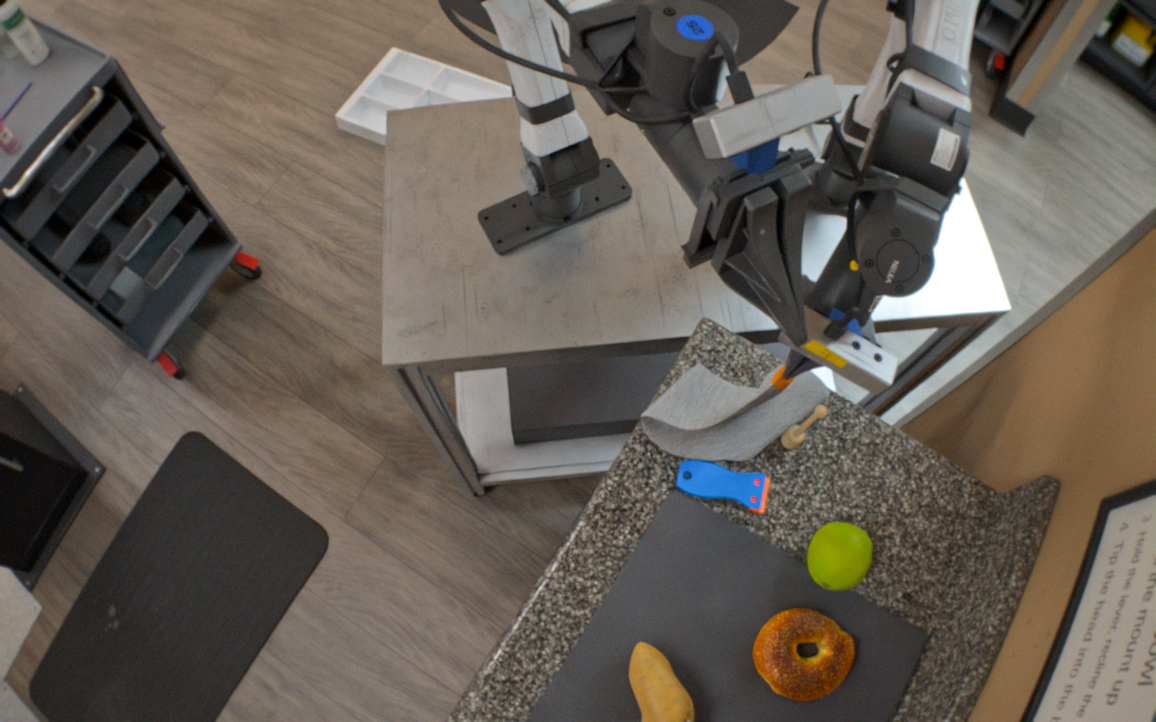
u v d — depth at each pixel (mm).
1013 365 991
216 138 2041
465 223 953
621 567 745
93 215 1259
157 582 1583
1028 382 901
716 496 763
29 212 1101
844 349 521
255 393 1758
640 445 788
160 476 1674
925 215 474
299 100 2083
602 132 1006
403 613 1581
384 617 1577
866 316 589
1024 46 1986
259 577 1596
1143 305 648
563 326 903
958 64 517
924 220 474
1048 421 779
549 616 727
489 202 965
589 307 912
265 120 2059
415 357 889
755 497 766
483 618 1580
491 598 1595
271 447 1711
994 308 917
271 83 2113
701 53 400
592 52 522
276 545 1623
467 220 955
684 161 491
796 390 796
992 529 740
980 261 942
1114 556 496
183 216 1613
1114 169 2046
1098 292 787
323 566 1614
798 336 501
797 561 741
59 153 1203
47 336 1815
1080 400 716
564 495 1677
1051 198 1987
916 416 1391
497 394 1601
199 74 2142
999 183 1998
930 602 727
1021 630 596
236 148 2024
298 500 1667
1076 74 2201
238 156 2013
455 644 1559
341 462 1700
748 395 799
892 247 489
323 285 1860
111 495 1660
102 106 1214
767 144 434
